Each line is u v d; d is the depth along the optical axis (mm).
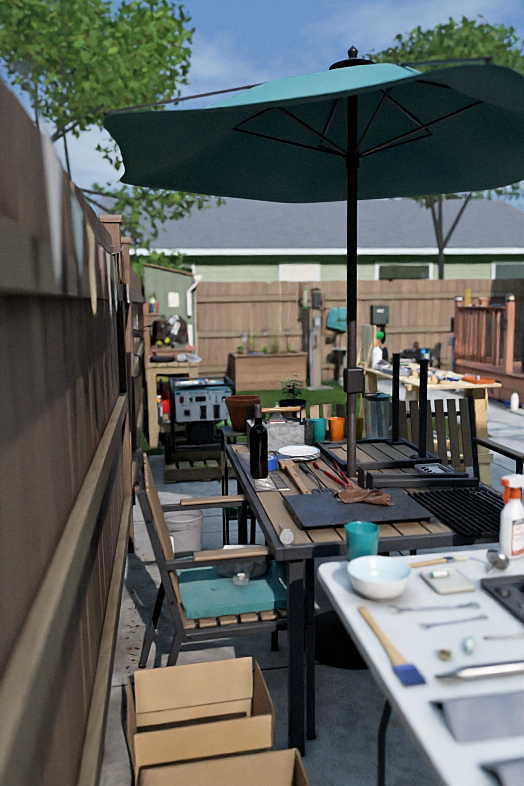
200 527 3553
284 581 2189
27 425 1070
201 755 1680
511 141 2427
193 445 5241
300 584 1931
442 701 1045
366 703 2270
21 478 1010
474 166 2832
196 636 1960
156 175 2760
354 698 2300
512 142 2431
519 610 1413
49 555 1226
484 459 4856
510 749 982
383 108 2613
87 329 2034
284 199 3347
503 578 1549
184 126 2109
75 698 1488
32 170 1200
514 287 11614
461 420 3558
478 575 1602
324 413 3424
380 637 1298
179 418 5126
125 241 4583
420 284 11306
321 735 2107
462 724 1016
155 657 2587
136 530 4042
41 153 1305
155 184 2861
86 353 1985
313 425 3176
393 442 3075
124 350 3529
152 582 3284
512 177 2819
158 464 5694
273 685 2386
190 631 1972
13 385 985
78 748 1506
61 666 1314
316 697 2309
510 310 8581
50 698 1183
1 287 758
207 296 10718
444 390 10041
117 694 2346
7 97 1012
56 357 1402
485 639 1300
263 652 2611
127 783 1909
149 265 9417
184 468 5076
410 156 2862
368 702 2276
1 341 914
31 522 1073
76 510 1524
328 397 9331
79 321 1827
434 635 1319
